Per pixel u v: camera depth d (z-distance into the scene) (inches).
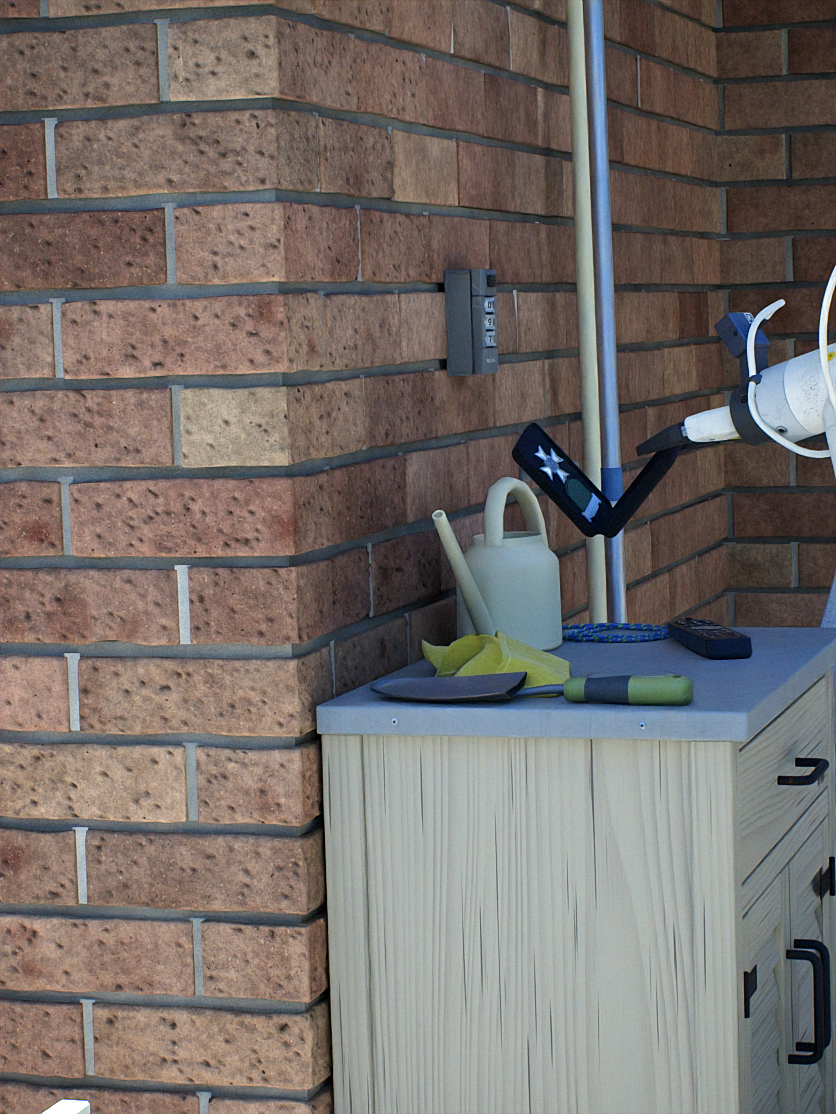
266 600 100.29
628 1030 99.78
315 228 102.09
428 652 108.63
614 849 99.28
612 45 150.87
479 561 114.17
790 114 176.89
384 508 109.99
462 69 121.27
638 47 155.85
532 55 132.97
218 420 100.20
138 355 100.94
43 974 104.62
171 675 101.86
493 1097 101.63
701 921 98.23
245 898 101.76
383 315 110.09
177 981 103.13
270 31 98.20
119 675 102.58
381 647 109.56
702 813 97.83
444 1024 101.94
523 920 100.60
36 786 103.96
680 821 98.43
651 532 158.60
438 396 117.53
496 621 113.84
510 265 128.82
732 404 105.73
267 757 100.99
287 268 99.20
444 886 101.41
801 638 117.12
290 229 99.58
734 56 177.68
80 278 101.42
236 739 101.64
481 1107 101.81
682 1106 99.44
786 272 178.10
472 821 100.83
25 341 102.27
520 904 100.58
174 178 99.94
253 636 100.62
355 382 106.86
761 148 177.64
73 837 103.72
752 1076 102.63
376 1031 102.80
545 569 114.80
